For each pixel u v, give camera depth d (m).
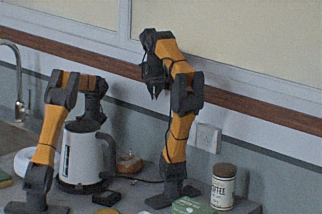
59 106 2.492
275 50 2.451
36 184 2.438
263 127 2.519
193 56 2.664
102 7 2.946
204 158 2.714
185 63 2.422
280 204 2.548
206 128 2.638
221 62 2.600
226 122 2.613
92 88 2.708
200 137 2.664
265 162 2.547
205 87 2.620
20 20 3.190
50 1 3.126
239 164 2.619
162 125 2.806
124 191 2.635
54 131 2.471
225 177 2.486
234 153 2.622
